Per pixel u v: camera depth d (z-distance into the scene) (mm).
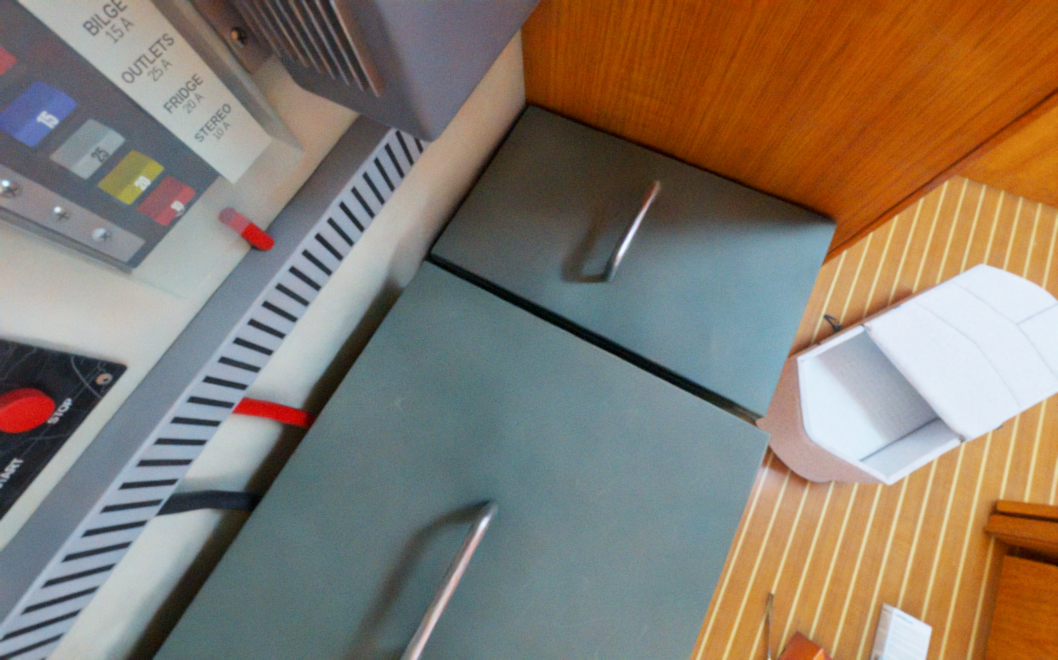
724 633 1035
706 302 376
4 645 186
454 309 340
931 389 983
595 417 305
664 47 340
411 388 321
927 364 1000
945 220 1355
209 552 332
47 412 173
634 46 352
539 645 262
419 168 349
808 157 360
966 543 1064
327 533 291
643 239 400
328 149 256
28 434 177
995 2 226
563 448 300
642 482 289
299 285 248
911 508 1097
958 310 1047
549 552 279
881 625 1013
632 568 273
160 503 229
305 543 290
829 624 1027
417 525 289
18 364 163
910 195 402
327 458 308
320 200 244
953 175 365
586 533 281
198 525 306
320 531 292
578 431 303
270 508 299
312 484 303
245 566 288
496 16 191
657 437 298
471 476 298
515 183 430
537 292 389
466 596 274
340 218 253
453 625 269
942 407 971
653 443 297
